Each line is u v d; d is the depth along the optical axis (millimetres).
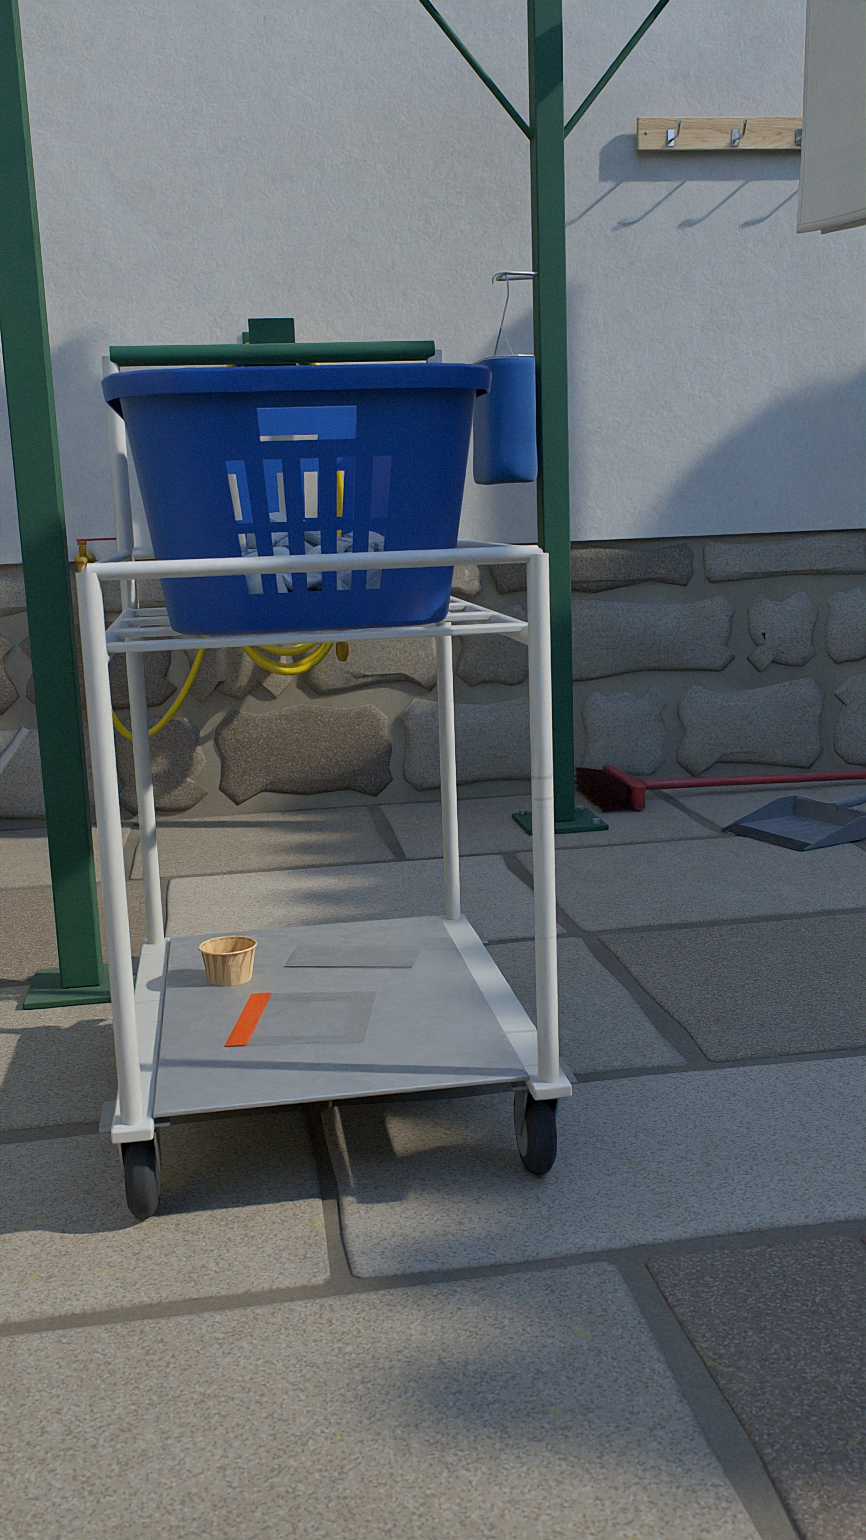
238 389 1274
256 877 2763
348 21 3077
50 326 3095
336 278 3170
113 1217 1447
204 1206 1462
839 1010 1945
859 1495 1014
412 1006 1623
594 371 3298
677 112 3221
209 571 1270
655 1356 1182
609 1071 1776
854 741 3578
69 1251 1384
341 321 3189
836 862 2720
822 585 3499
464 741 3413
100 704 1273
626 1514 1002
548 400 2916
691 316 3310
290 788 3377
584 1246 1357
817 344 3370
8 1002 2103
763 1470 1048
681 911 2433
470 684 3399
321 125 3107
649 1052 1822
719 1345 1193
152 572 1262
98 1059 1869
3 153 1898
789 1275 1295
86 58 3010
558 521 2966
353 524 1343
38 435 1970
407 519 1351
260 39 3056
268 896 2624
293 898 2604
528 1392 1140
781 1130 1588
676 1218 1403
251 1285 1311
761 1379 1147
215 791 3356
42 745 2048
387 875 2741
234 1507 1024
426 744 3402
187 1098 1392
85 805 2076
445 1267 1332
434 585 1392
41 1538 1002
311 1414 1124
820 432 3410
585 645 3417
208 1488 1045
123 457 1794
